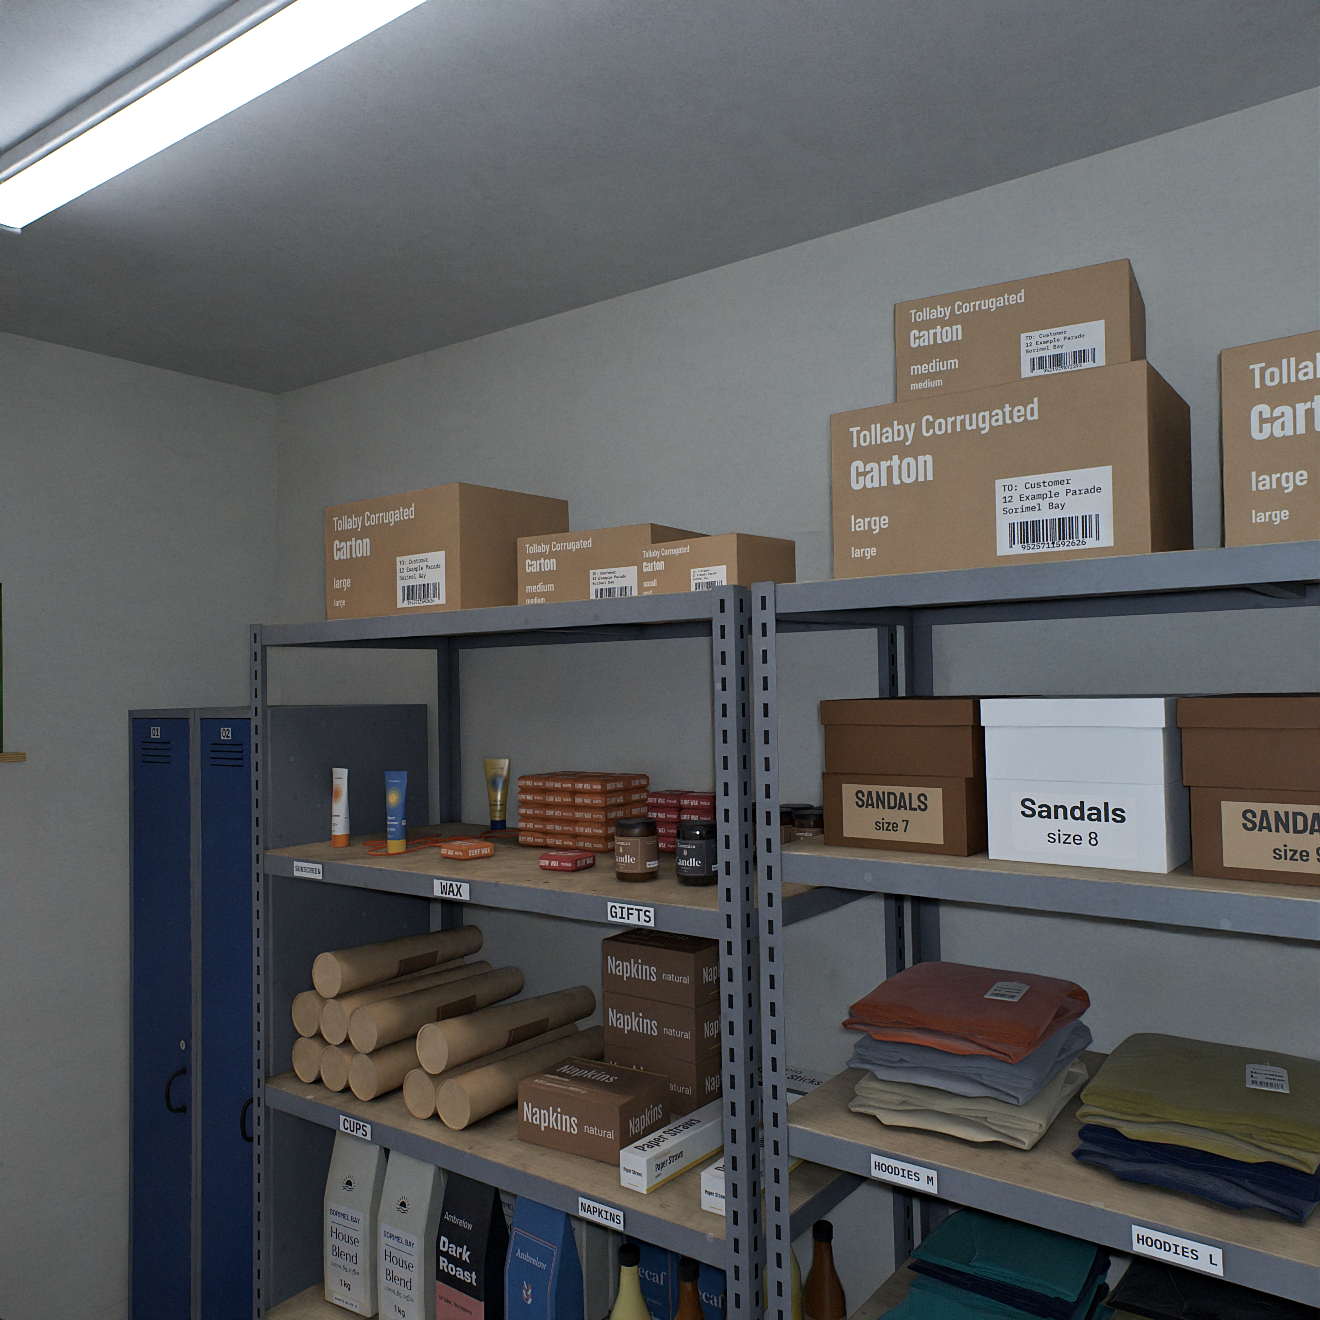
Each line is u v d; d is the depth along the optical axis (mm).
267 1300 2306
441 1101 2037
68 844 2720
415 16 1432
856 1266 2099
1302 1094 1369
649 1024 2098
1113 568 1281
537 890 1821
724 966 1597
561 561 2072
